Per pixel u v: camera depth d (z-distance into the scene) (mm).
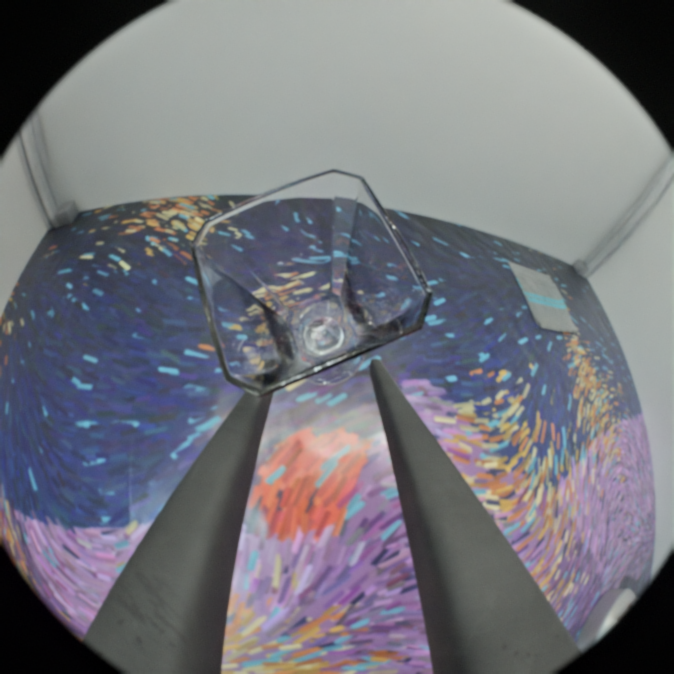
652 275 399
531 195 448
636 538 259
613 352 501
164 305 303
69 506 166
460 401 328
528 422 336
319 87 277
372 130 350
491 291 448
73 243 313
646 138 196
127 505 193
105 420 224
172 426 244
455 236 505
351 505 248
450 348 364
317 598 194
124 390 245
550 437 333
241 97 273
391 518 248
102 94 175
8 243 203
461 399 330
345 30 193
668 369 361
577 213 469
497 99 273
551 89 221
